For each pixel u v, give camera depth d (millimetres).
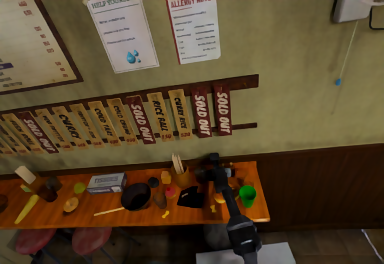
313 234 1668
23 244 1420
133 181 1294
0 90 966
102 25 771
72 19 764
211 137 1107
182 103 948
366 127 1012
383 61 805
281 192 1394
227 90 895
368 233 1606
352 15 671
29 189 1301
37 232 1475
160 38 794
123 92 957
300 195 1405
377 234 1590
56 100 1005
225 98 920
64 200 1268
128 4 722
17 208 1284
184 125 1026
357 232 1625
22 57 855
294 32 755
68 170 1340
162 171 1231
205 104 945
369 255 1497
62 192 1324
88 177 1371
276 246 988
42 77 911
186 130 1045
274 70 852
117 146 1189
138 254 1788
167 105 991
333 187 1331
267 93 922
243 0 699
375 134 1037
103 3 724
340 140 1075
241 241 649
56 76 904
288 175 1276
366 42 764
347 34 750
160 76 897
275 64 836
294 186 1344
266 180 1317
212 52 815
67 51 834
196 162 1213
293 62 826
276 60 825
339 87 884
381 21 718
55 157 1284
